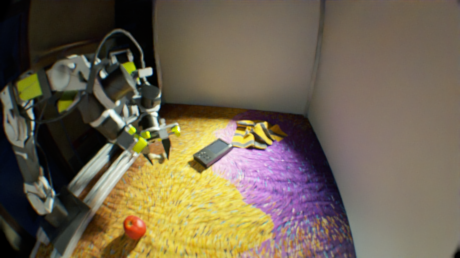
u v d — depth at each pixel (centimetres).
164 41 79.3
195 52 81.2
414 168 15.1
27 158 11.0
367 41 30.8
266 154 59.9
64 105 15.3
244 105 94.0
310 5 58.7
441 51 7.0
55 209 17.6
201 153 55.8
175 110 91.3
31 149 12.9
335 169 48.5
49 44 53.4
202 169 52.3
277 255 27.6
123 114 52.8
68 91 17.1
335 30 49.9
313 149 62.4
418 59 13.8
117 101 22.9
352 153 39.5
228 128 75.5
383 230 18.0
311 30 65.6
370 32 28.4
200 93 94.1
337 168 47.2
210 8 67.3
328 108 60.3
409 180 15.7
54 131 76.9
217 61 82.4
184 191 43.8
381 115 27.7
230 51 78.6
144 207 36.8
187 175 49.5
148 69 29.7
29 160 11.6
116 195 38.1
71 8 60.4
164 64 87.0
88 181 39.0
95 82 17.1
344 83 47.0
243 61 80.5
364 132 34.6
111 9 112.2
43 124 66.5
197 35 75.9
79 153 108.2
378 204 23.0
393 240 13.7
